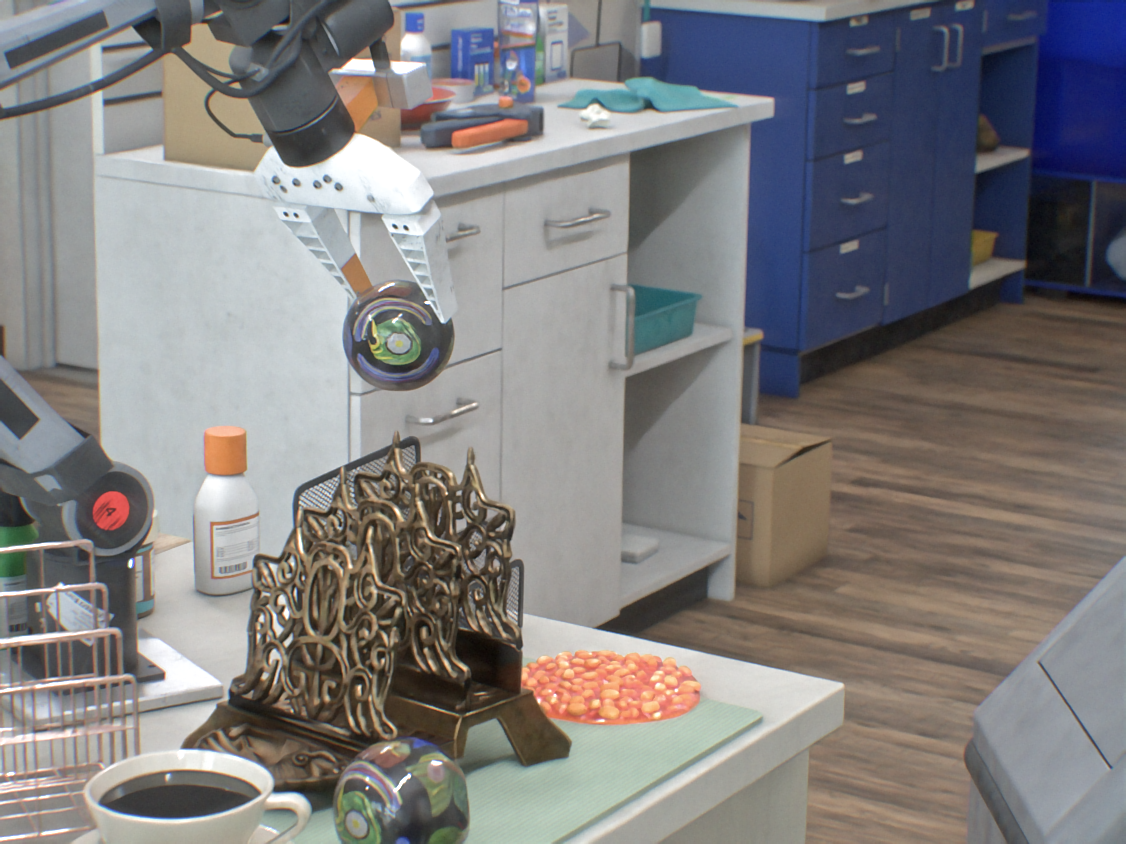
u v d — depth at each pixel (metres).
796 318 6.395
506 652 1.747
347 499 1.757
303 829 1.528
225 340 4.008
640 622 4.811
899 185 6.692
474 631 1.765
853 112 6.426
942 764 4.237
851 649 4.744
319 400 3.936
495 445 4.213
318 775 1.699
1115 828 2.259
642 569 4.803
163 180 4.010
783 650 4.734
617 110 4.554
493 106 4.308
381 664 1.682
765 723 1.847
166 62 3.986
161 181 4.012
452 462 4.121
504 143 4.225
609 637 2.011
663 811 1.726
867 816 4.034
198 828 1.493
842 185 6.434
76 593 1.850
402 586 1.735
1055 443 6.088
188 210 3.996
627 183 4.427
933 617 4.917
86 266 6.530
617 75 6.311
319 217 1.974
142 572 2.027
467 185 4.000
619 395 4.505
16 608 1.943
